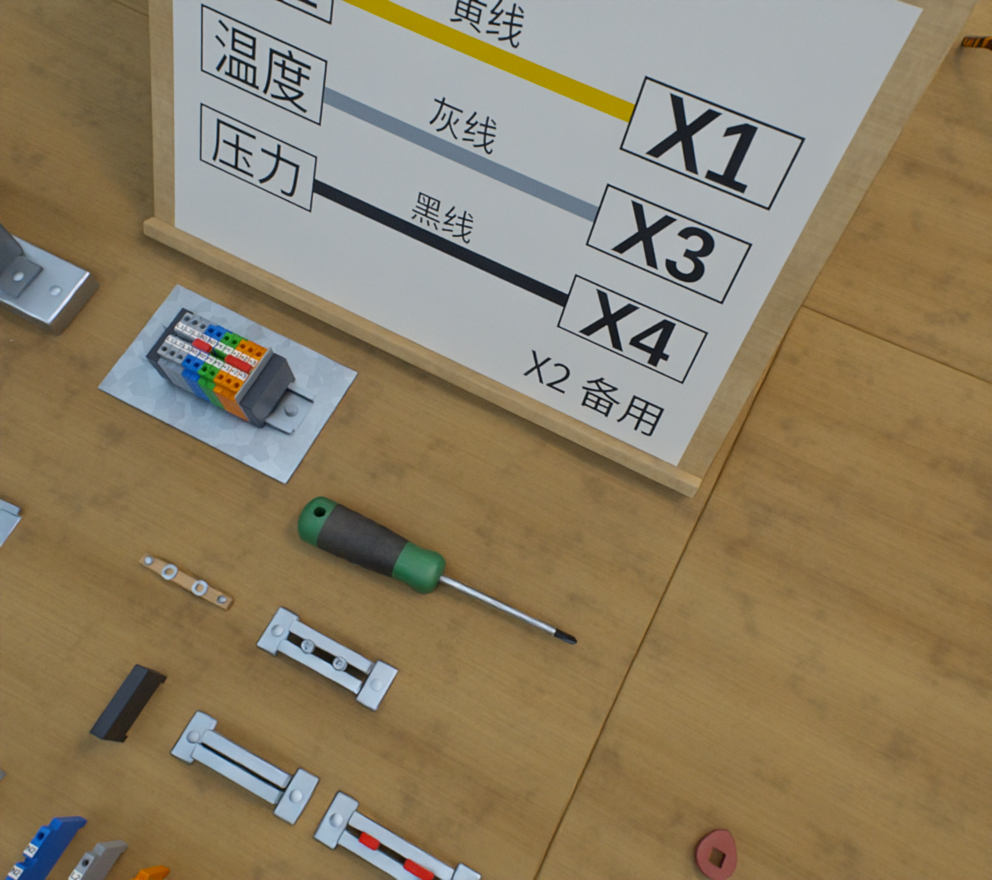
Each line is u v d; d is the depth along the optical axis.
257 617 0.608
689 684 0.593
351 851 0.548
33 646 0.601
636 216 0.543
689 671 0.596
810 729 0.583
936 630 0.607
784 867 0.555
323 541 0.601
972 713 0.588
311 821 0.562
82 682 0.593
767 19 0.461
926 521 0.634
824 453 0.652
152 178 0.737
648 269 0.558
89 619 0.607
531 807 0.565
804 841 0.560
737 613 0.610
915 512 0.637
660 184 0.526
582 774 0.574
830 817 0.565
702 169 0.512
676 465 0.628
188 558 0.623
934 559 0.624
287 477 0.641
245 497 0.639
